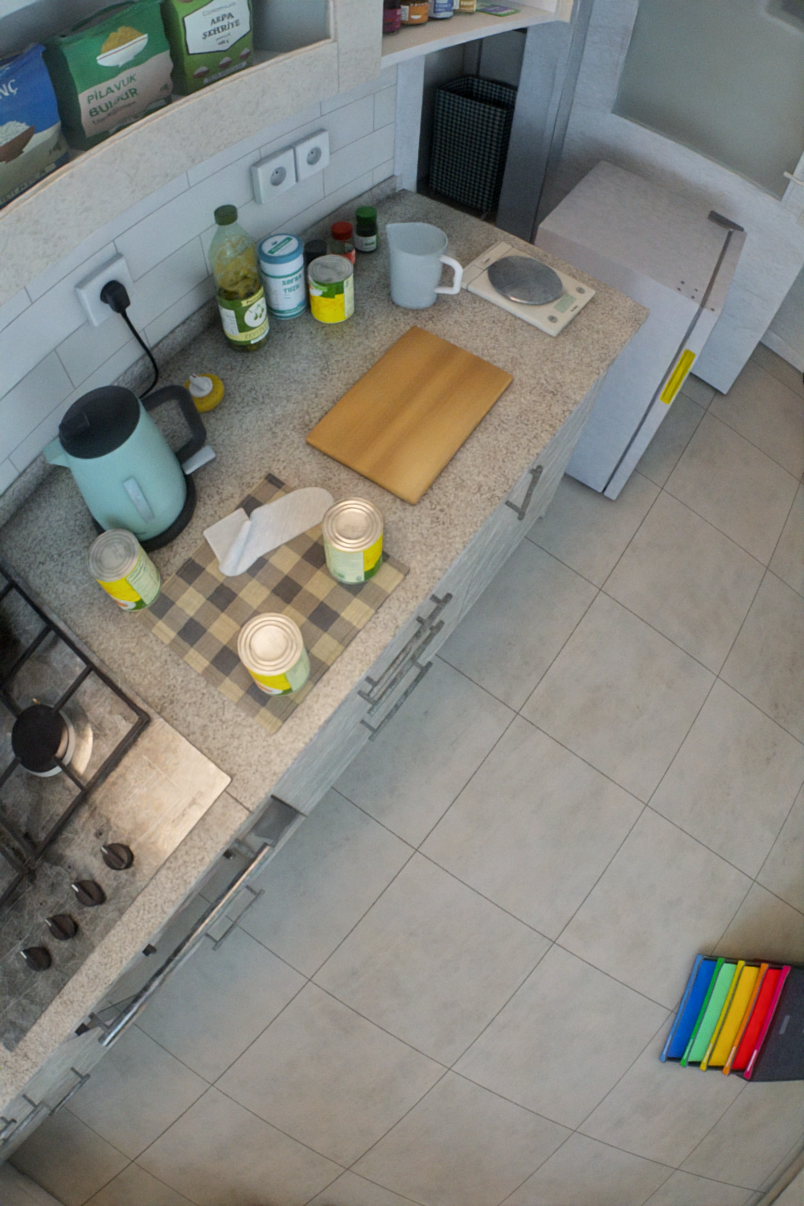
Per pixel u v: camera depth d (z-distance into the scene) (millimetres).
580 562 1943
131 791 802
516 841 1648
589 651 1843
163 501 875
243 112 452
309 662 877
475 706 1779
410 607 911
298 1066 1398
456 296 1135
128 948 726
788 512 2047
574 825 1664
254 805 808
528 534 1971
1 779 762
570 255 1329
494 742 1744
